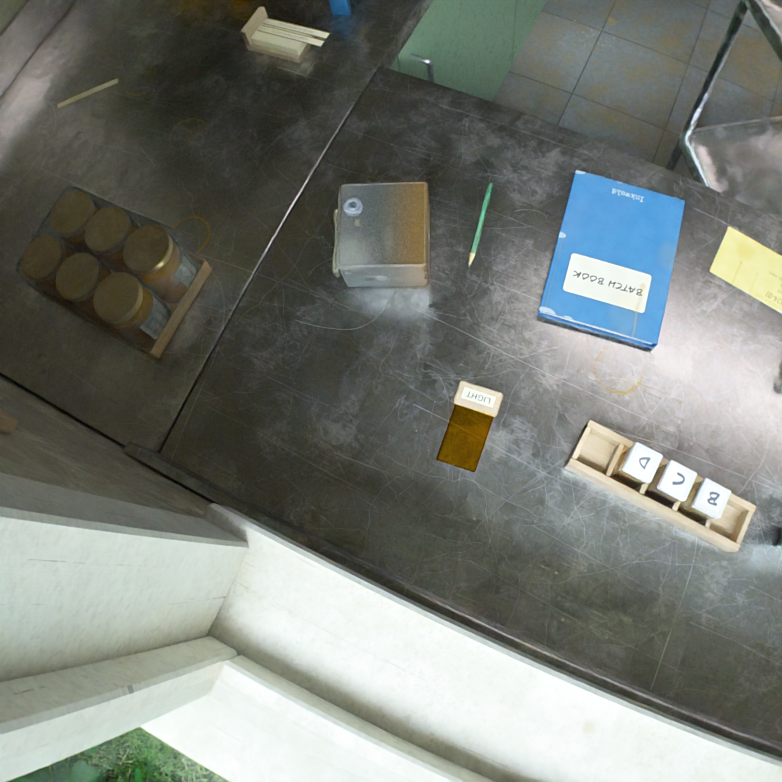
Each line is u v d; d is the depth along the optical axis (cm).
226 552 47.6
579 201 86.5
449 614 69.2
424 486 81.5
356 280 85.3
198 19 102.8
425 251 80.0
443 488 81.3
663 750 46.1
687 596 75.6
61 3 105.1
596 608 76.4
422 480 81.7
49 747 25.7
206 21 102.4
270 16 101.2
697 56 190.8
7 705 23.5
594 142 90.4
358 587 51.1
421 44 111.9
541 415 82.2
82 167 97.5
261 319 88.4
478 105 93.4
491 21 143.3
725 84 187.6
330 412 84.7
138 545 34.0
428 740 48.0
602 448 79.9
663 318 83.7
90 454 57.9
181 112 98.0
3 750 21.9
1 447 35.8
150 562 36.2
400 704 48.8
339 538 81.0
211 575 46.6
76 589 29.4
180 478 75.1
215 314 89.2
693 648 74.1
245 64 99.1
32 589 25.9
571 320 84.2
